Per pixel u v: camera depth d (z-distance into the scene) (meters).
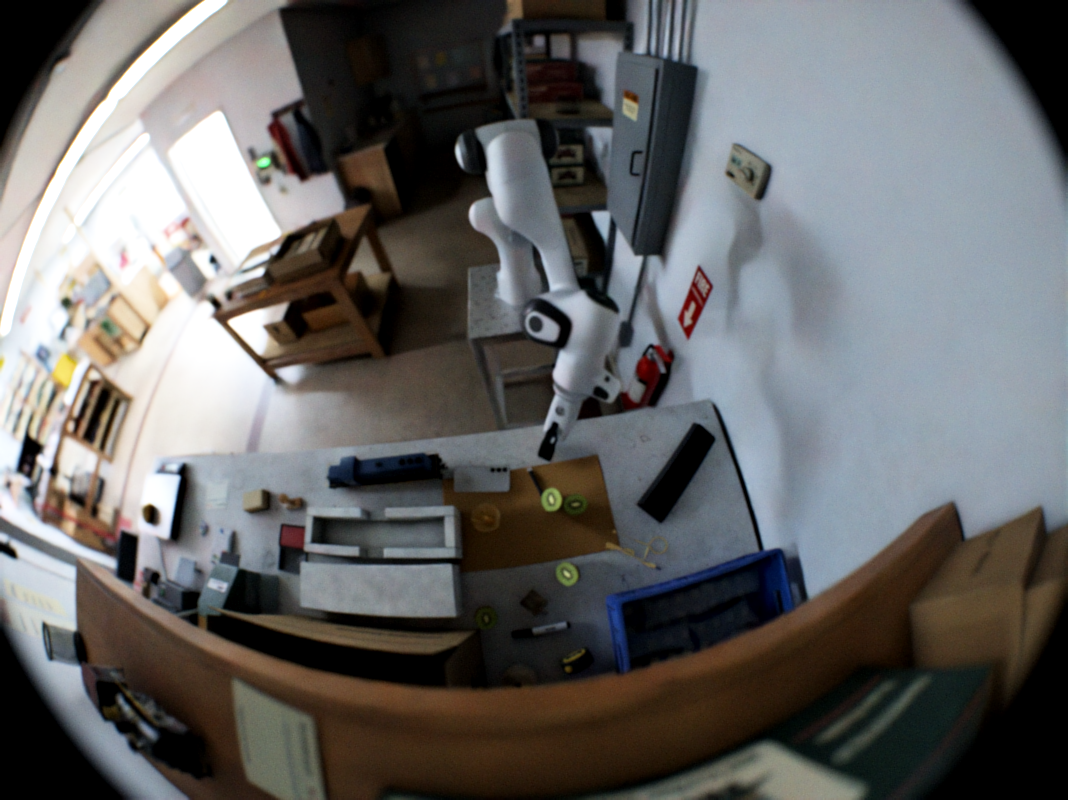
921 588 0.135
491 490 0.809
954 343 0.186
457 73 3.505
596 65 1.176
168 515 0.686
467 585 0.688
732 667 0.160
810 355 0.508
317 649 0.569
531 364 2.125
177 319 2.993
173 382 2.325
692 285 0.952
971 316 0.151
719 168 0.656
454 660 0.406
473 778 0.124
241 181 2.909
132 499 1.560
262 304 1.607
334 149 2.590
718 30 0.407
